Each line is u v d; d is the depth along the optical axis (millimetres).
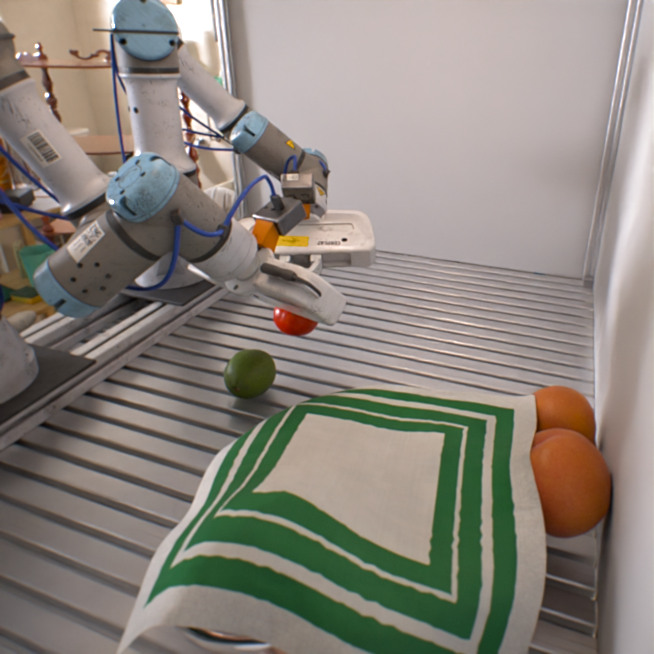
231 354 775
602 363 657
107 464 573
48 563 465
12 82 486
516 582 379
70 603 433
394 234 1133
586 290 986
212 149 808
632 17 835
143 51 646
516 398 566
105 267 462
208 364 750
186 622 327
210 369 741
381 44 995
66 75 3259
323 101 1076
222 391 701
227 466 462
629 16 832
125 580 453
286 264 545
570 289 990
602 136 927
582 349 797
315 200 712
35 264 1861
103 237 458
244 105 838
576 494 417
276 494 381
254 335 825
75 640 406
